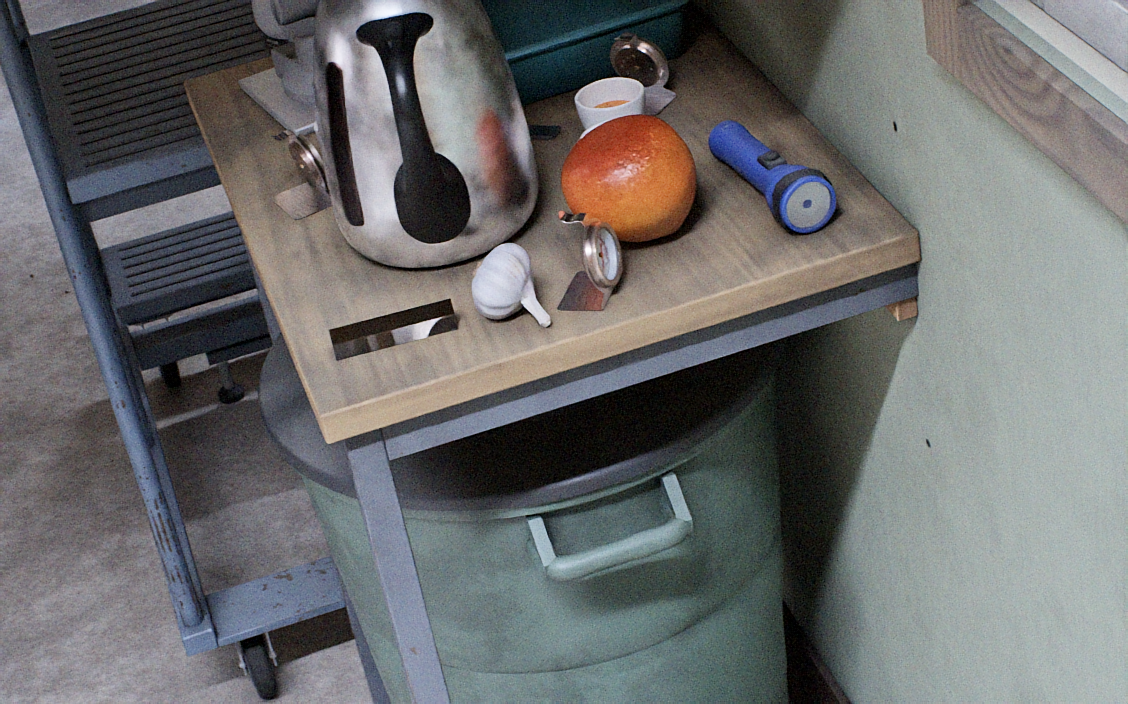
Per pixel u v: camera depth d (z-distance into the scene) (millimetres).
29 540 3336
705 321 1829
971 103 1656
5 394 3701
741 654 2230
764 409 2143
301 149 2045
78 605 3180
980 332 1781
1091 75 1477
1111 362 1550
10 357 3801
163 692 2986
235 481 3373
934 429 1962
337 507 2116
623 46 2111
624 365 1845
